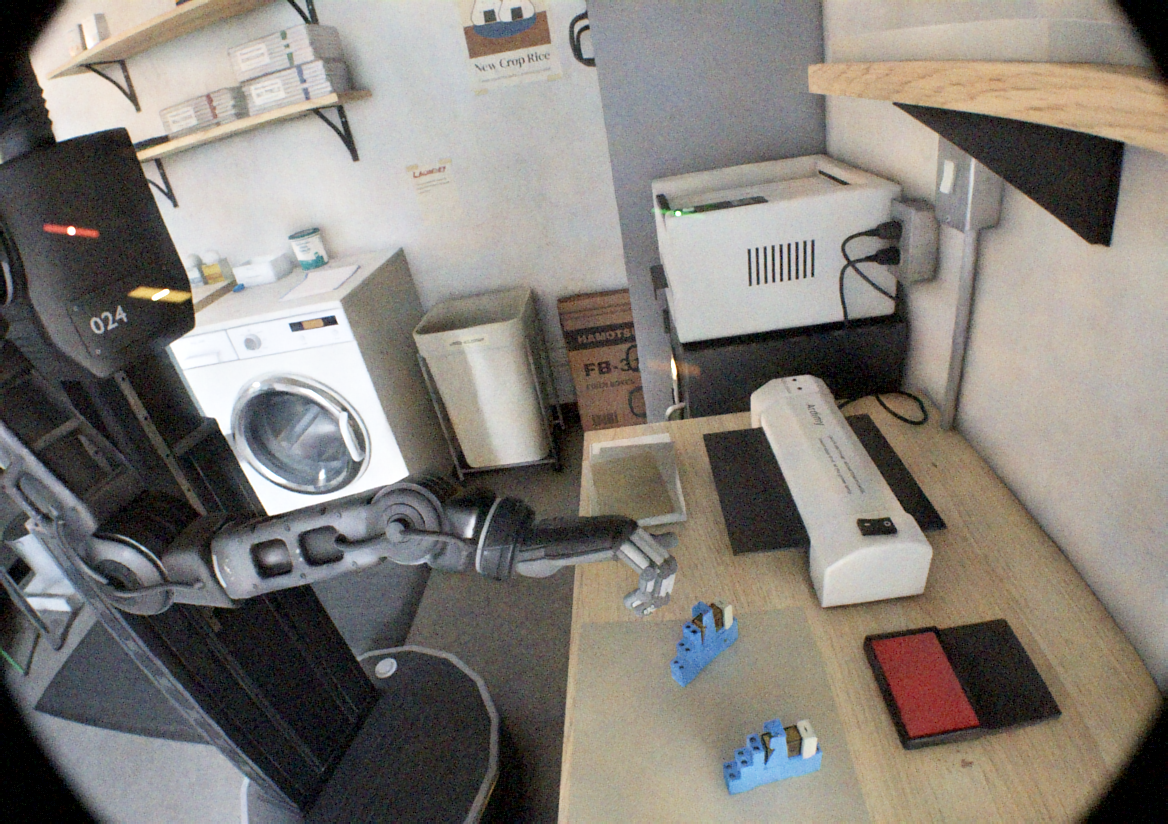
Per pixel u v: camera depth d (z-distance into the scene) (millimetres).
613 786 457
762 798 427
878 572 543
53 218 445
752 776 423
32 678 1532
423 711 1074
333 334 1572
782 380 823
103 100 1776
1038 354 583
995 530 615
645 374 1423
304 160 1892
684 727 493
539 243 2019
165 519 455
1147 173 389
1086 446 520
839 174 963
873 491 597
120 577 422
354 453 1673
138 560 420
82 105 1780
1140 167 396
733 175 1088
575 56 1120
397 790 939
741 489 700
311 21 1669
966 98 263
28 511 408
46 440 410
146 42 1598
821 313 897
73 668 1565
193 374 1659
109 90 1760
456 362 1878
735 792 433
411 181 1923
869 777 424
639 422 2240
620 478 770
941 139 634
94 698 1456
